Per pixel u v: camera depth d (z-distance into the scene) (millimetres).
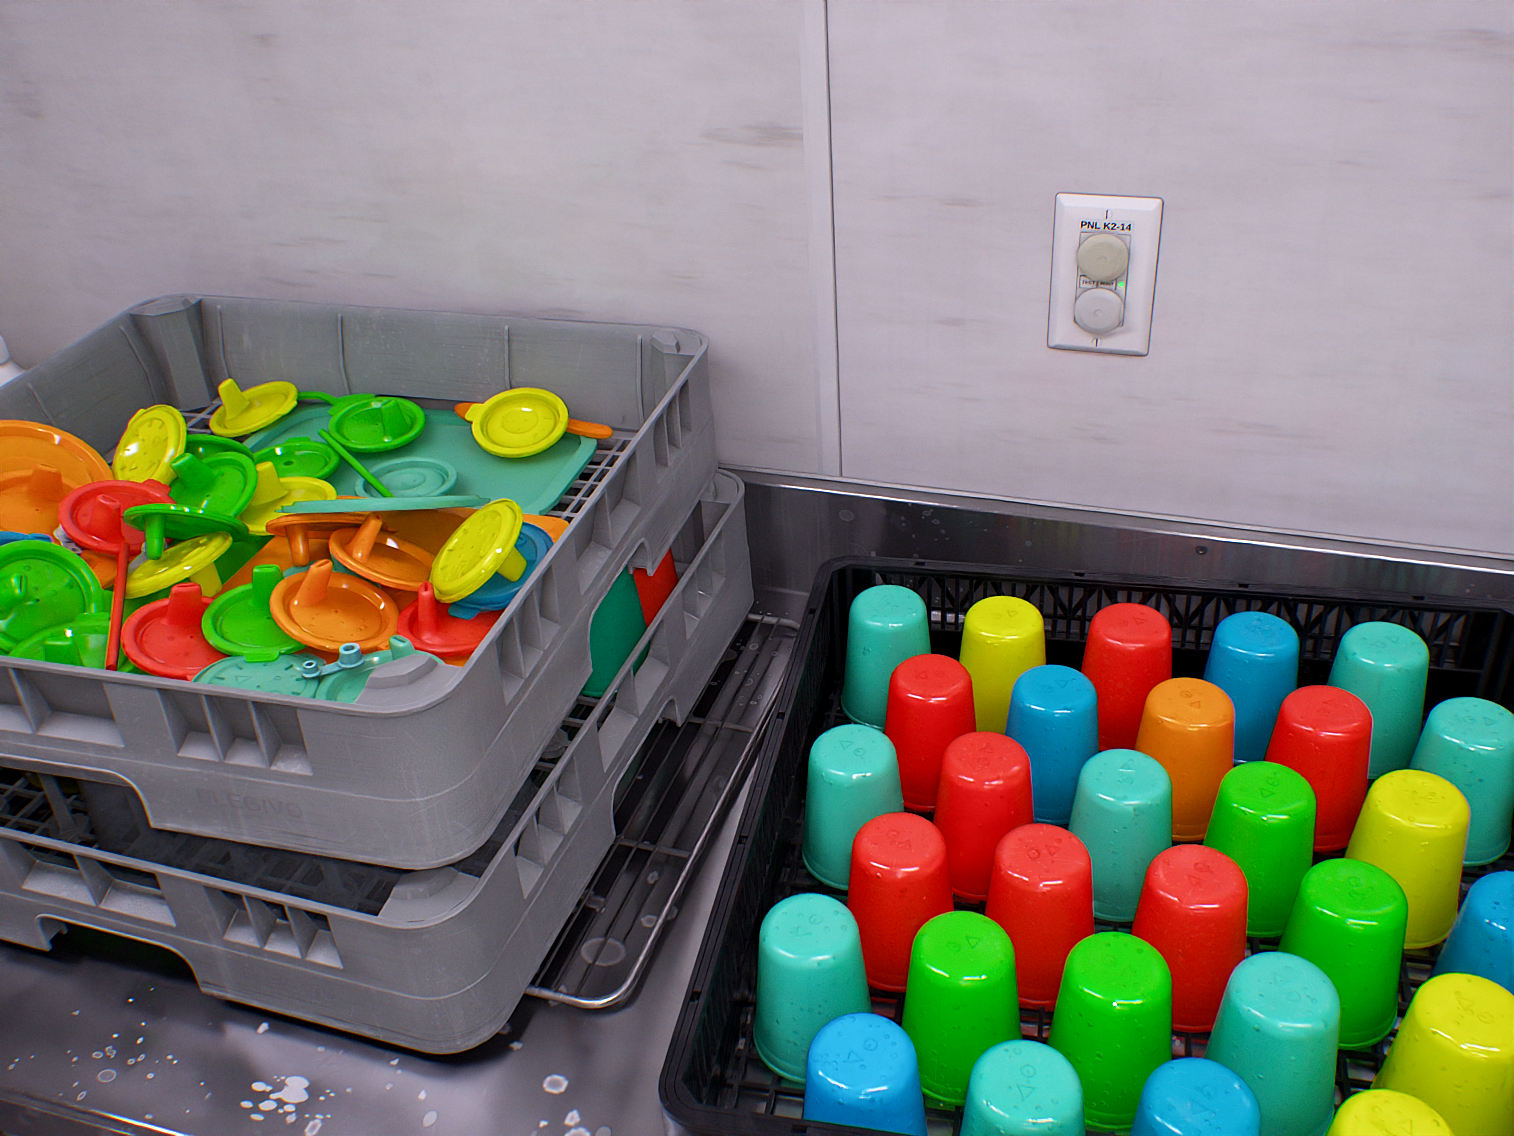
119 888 899
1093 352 1059
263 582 888
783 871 973
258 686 837
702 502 1148
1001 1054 737
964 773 906
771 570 1237
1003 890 846
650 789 1054
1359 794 948
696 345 1116
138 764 810
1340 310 988
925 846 857
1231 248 987
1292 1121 772
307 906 818
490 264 1177
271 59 1135
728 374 1165
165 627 879
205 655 868
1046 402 1093
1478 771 907
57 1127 876
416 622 900
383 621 900
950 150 1009
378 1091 858
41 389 1128
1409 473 1037
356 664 849
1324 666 1061
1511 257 936
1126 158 975
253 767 788
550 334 1169
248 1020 906
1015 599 1050
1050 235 1020
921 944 798
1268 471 1069
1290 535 1085
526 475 1128
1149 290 1017
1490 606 1007
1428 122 907
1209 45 921
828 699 1111
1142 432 1082
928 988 789
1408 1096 707
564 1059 869
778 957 800
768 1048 841
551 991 895
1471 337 971
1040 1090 720
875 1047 745
